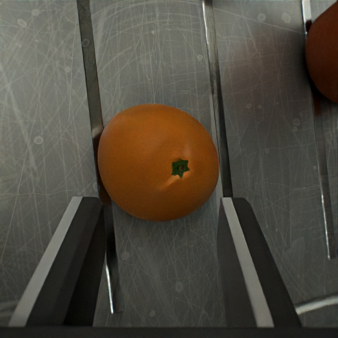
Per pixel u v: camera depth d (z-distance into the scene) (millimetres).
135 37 190
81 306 88
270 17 219
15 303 167
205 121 202
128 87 188
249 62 213
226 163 205
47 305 74
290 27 224
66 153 177
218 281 203
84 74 180
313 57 211
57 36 176
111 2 186
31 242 170
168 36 196
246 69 212
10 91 169
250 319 76
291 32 224
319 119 228
